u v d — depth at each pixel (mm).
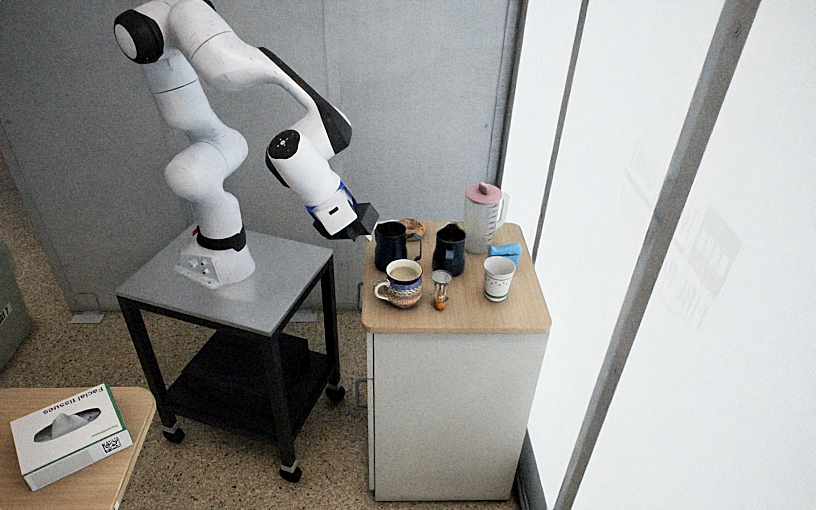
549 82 1504
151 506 1751
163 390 1785
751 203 691
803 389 608
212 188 1377
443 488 1741
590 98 1214
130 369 2187
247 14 1761
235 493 1793
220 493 1792
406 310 1363
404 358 1396
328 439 1963
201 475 1840
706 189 785
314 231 2251
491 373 1436
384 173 2110
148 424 1003
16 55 1806
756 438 684
